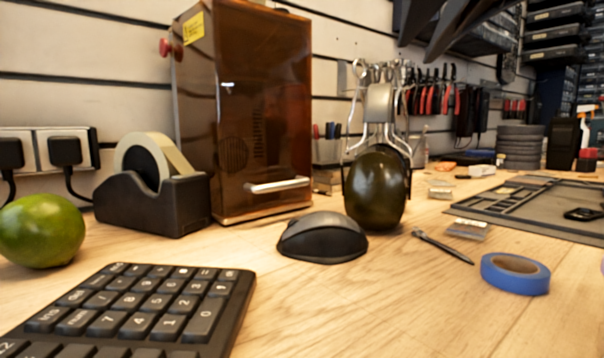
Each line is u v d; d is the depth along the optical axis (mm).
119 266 256
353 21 834
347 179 405
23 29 419
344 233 326
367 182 386
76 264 314
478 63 1416
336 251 324
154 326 194
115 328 186
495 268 273
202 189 407
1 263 315
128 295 217
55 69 446
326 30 775
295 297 255
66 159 413
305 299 252
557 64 1806
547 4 1679
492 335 210
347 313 234
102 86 485
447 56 1197
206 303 212
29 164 407
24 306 242
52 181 459
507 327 218
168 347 178
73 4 450
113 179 412
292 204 495
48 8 441
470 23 316
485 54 1272
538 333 211
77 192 481
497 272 268
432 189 601
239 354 193
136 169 409
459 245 362
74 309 205
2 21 406
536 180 664
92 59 473
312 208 518
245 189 426
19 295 257
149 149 400
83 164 445
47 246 283
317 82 777
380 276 290
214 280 252
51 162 405
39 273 295
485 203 537
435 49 319
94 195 436
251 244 366
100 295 215
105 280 234
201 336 182
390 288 269
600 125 1648
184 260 323
